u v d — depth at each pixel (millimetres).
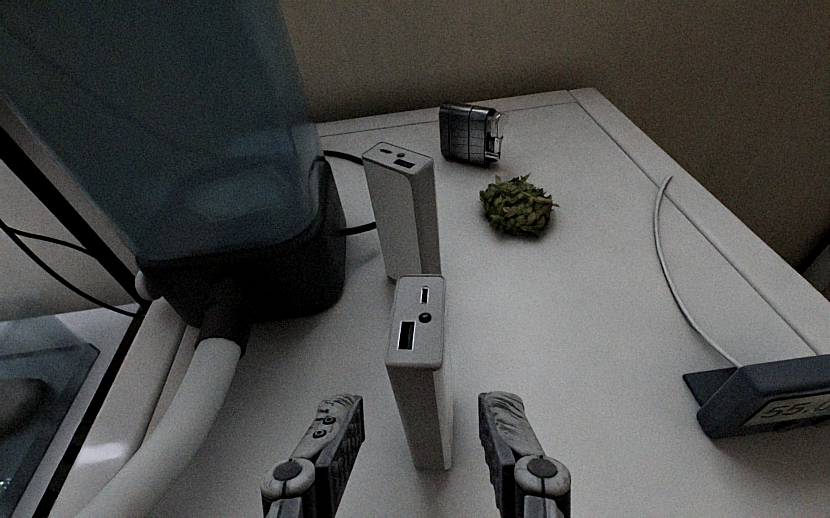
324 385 255
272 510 78
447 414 168
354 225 369
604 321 270
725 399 194
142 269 252
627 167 395
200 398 203
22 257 672
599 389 237
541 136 453
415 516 199
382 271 323
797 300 268
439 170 422
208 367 213
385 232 277
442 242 342
